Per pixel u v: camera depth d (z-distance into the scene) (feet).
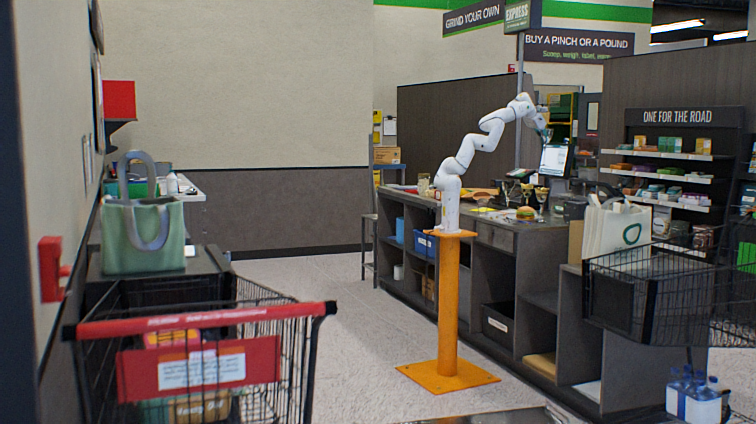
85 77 11.809
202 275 7.917
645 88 19.340
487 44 38.420
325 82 22.868
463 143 12.098
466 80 29.326
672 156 17.146
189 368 5.225
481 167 28.422
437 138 32.281
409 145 35.478
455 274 12.113
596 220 10.247
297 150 22.826
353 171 23.628
